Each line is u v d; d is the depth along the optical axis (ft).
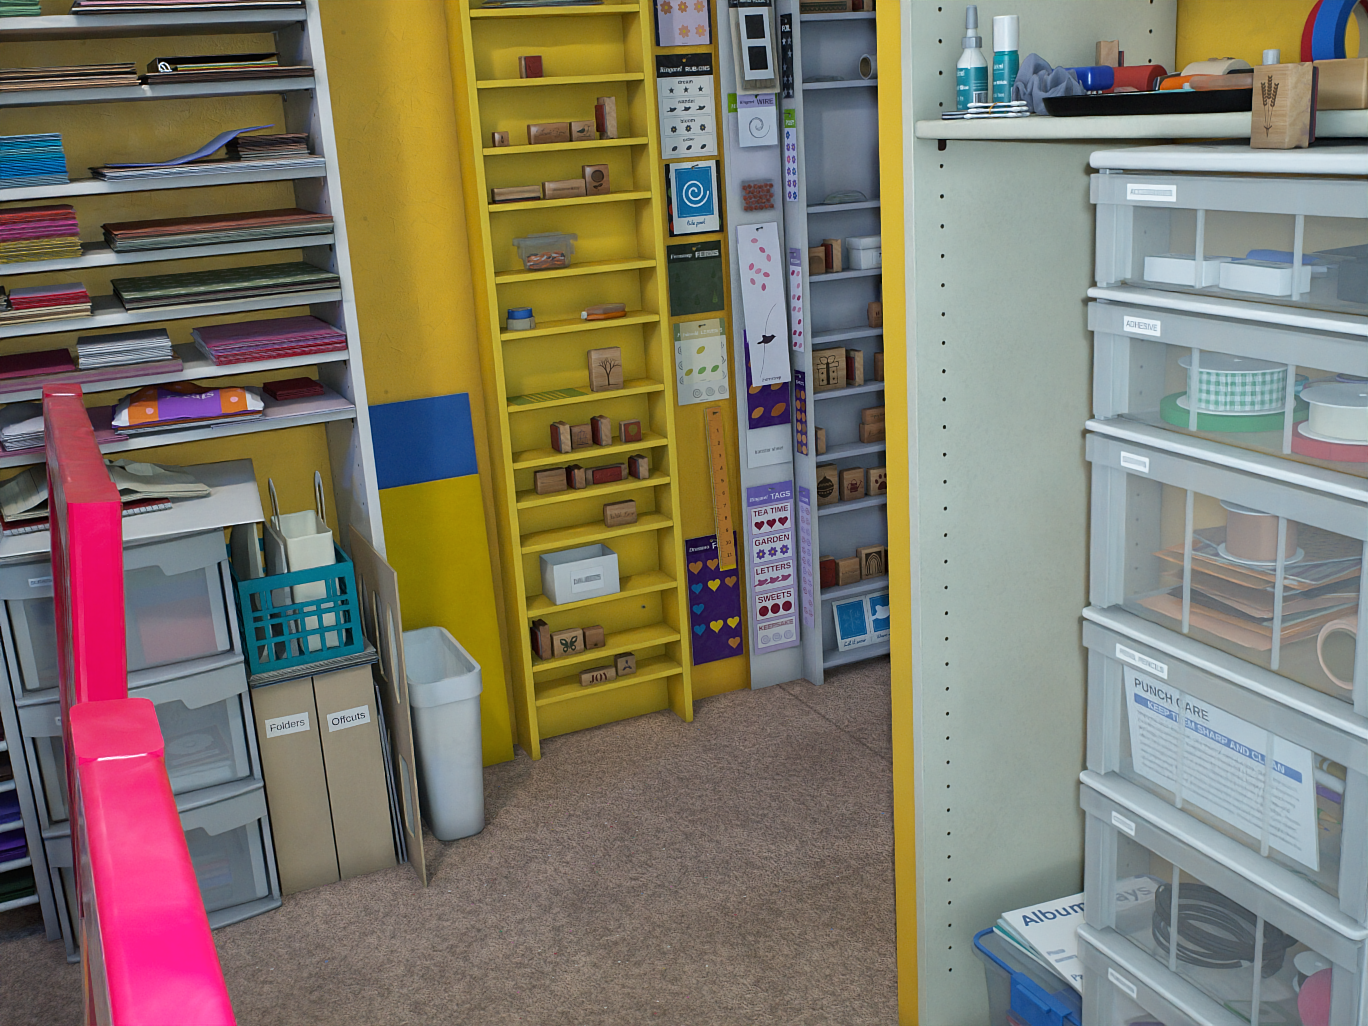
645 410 9.123
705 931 7.067
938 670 5.589
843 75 9.185
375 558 7.523
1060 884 6.136
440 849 8.014
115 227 7.206
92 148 7.469
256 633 7.574
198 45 7.573
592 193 8.450
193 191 7.723
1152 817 4.125
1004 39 4.802
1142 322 3.830
